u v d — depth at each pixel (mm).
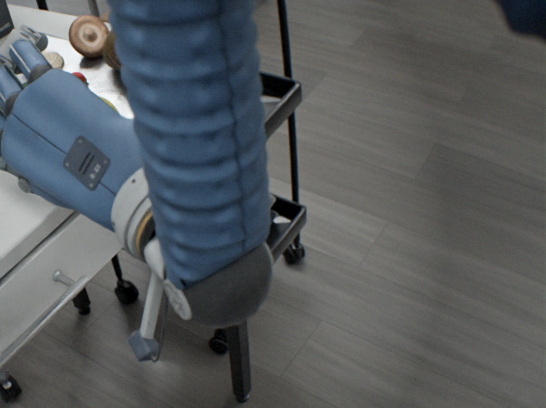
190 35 357
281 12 1226
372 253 1603
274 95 1344
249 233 462
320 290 1572
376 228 1655
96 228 828
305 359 1452
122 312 1692
